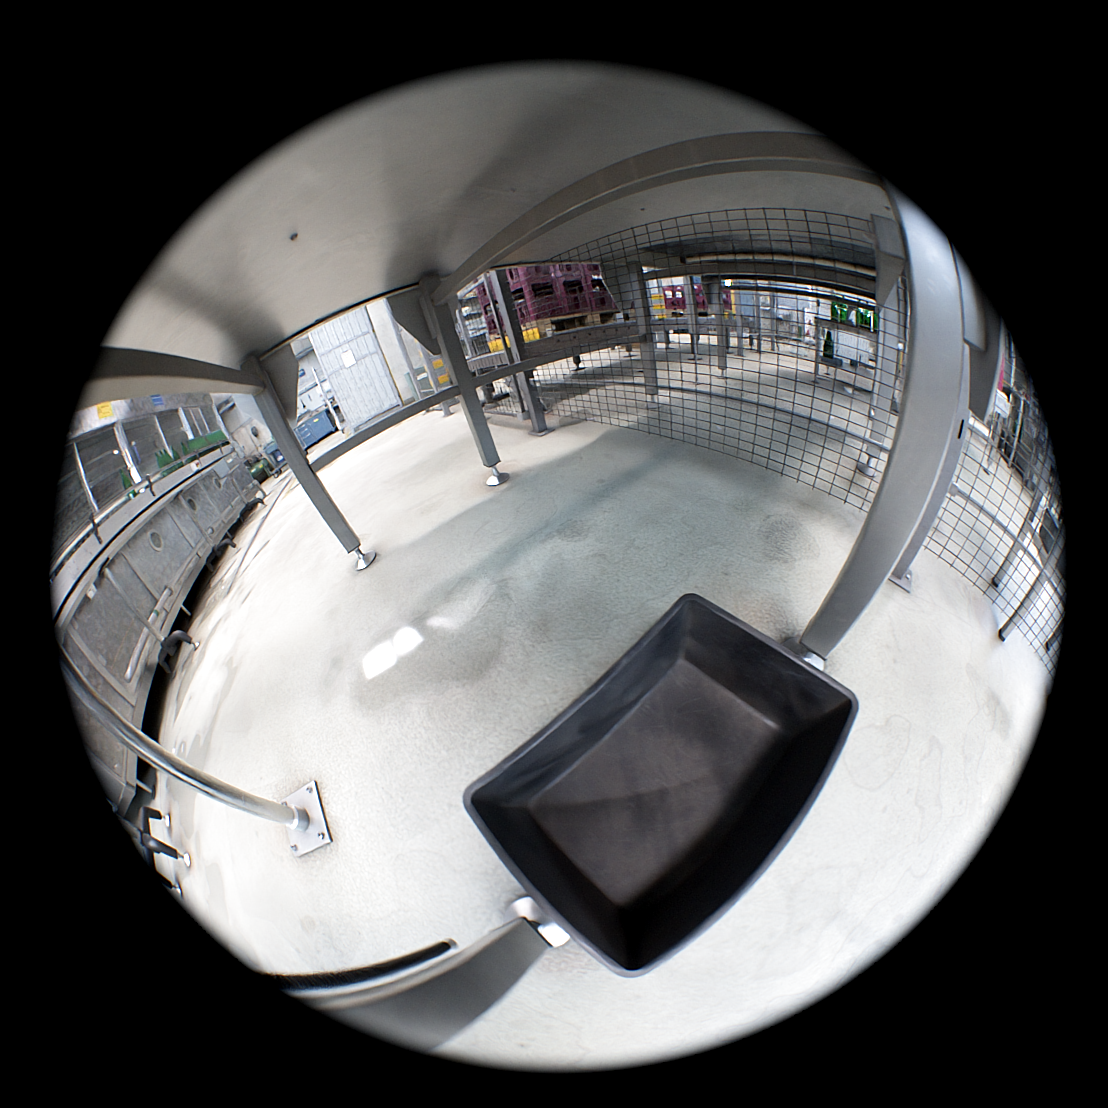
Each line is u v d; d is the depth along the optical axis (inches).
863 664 15.24
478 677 23.44
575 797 15.39
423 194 8.11
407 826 14.80
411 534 43.00
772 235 21.13
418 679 24.26
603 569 29.26
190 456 57.26
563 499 40.06
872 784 9.08
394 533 44.77
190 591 74.20
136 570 26.73
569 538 33.80
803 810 7.17
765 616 21.27
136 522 24.28
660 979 4.71
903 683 12.39
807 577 22.52
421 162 4.59
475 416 40.29
